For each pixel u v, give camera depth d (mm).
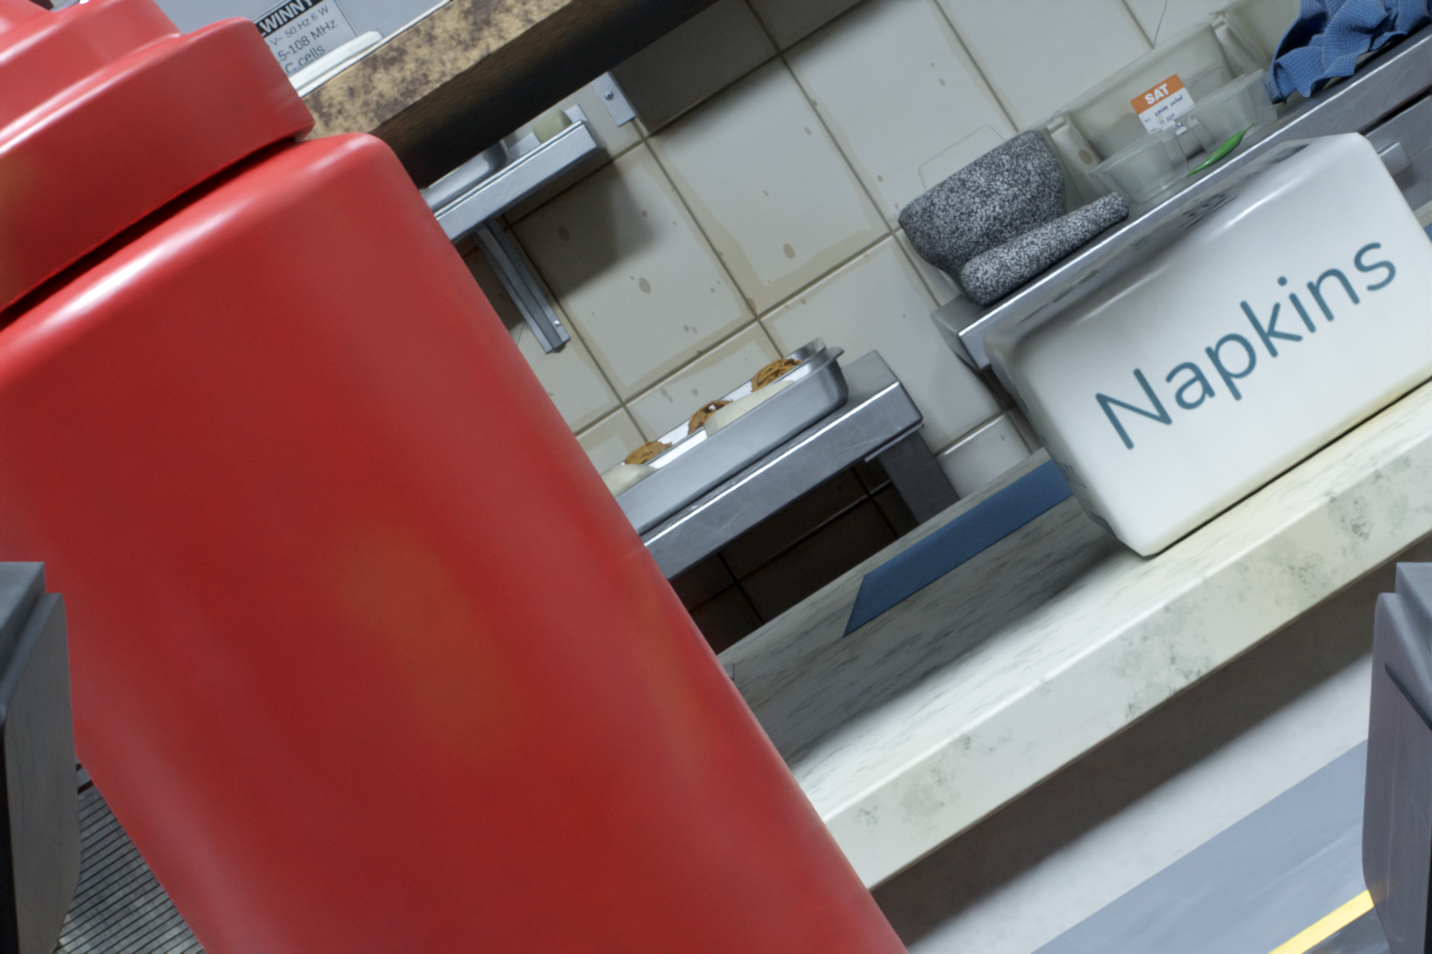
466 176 3577
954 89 3771
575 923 481
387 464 478
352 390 477
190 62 483
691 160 3758
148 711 479
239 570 472
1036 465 2080
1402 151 3323
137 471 470
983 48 3769
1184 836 1479
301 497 473
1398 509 1452
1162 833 1478
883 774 1454
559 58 1637
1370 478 1450
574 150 3551
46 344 468
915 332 3791
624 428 3779
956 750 1449
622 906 483
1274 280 1537
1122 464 1539
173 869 493
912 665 1669
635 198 3758
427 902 478
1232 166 3328
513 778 479
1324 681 1477
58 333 468
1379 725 201
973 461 3808
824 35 3756
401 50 1348
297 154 488
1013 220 3430
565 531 493
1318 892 758
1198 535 1539
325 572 473
